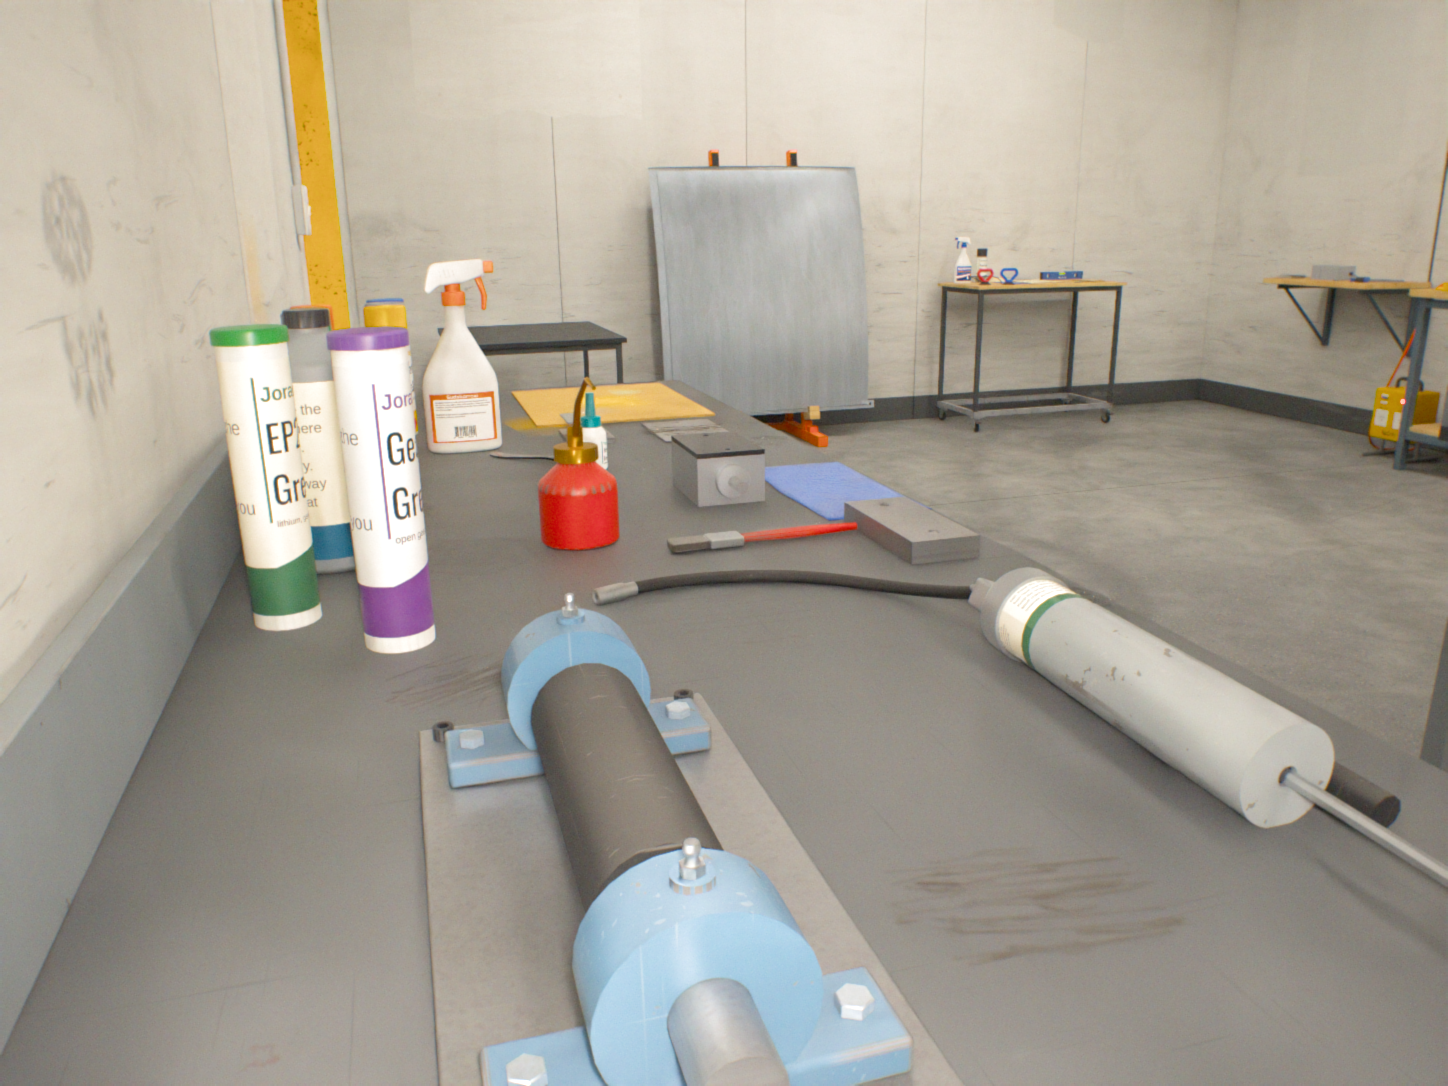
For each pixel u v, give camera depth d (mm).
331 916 489
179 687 743
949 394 6756
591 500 1033
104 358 800
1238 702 557
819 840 544
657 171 5733
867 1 5933
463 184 5609
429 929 479
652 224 5944
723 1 5719
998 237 6554
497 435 1537
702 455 1188
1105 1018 416
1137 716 606
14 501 592
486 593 928
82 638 561
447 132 5516
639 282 6013
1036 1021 415
